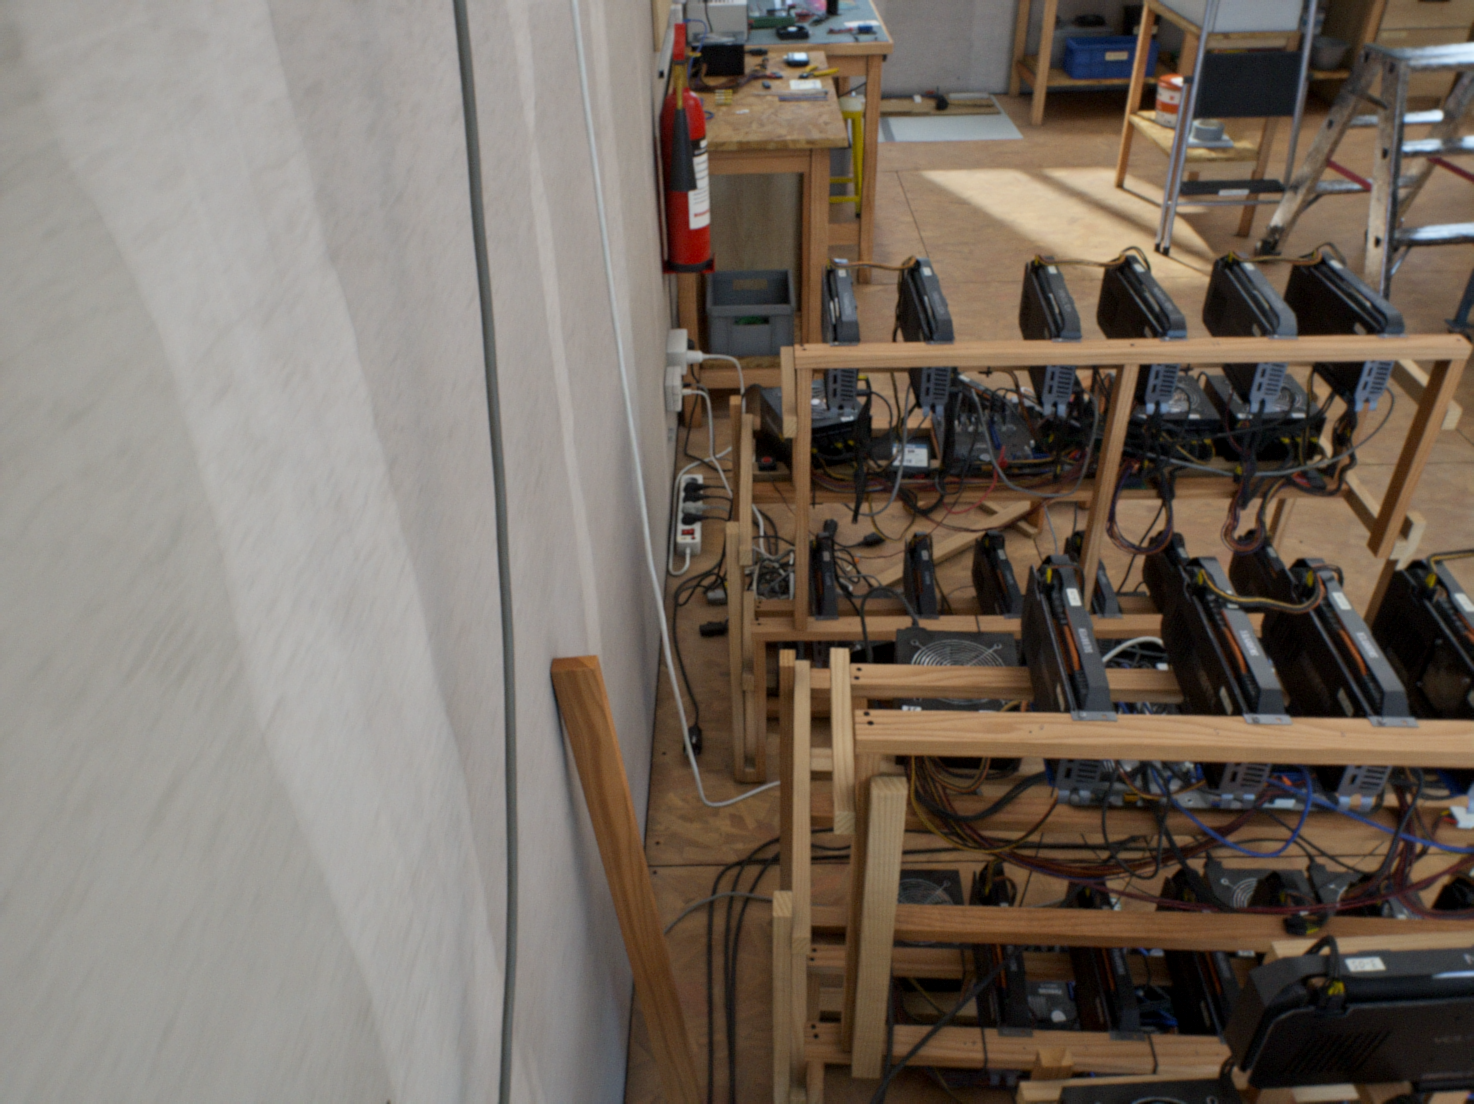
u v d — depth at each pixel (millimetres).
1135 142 5229
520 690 953
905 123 5571
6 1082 293
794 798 1345
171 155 387
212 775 408
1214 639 1112
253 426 447
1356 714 1043
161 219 380
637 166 2117
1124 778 1226
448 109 756
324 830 513
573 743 1149
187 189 398
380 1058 583
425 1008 663
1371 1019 854
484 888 813
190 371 397
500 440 678
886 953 1170
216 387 417
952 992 1706
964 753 1019
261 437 455
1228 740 1002
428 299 699
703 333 3258
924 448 2003
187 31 400
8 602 298
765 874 1931
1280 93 3866
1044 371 1655
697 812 2046
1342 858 1927
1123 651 2228
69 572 324
